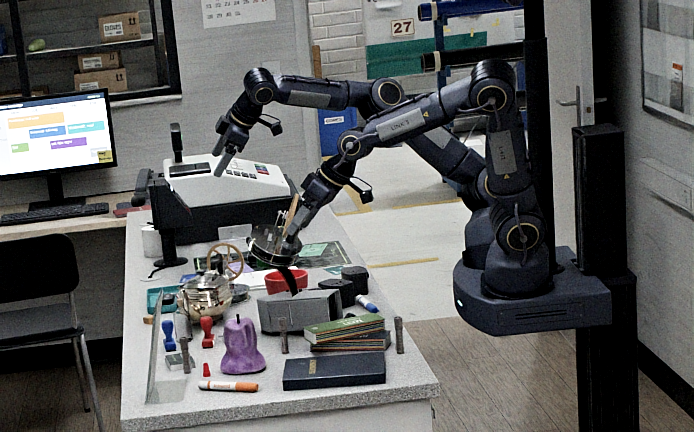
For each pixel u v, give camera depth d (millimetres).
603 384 3651
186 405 3212
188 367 3416
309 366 3287
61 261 5581
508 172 3286
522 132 3246
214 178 4621
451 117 3232
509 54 9341
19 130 6423
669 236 5448
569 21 5735
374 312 3698
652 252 5665
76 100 6405
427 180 9974
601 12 5951
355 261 4224
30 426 6162
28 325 5815
